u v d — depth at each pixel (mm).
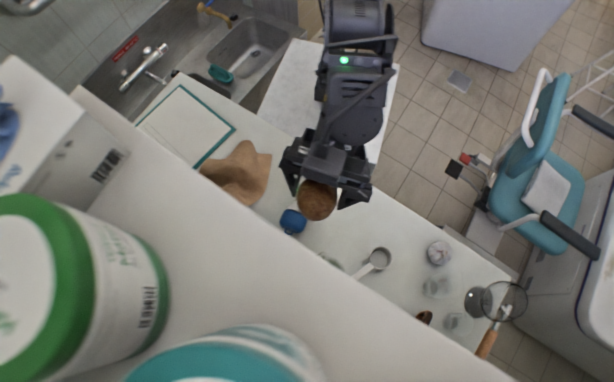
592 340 861
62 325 110
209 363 107
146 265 188
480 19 1574
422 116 1771
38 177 178
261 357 112
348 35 320
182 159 738
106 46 1128
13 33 823
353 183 405
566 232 826
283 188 717
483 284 641
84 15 970
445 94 1820
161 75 1486
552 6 1346
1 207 127
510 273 1363
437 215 1591
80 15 958
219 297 216
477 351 663
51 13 876
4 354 107
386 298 640
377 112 305
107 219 235
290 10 1648
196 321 211
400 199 1621
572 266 1047
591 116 956
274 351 127
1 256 119
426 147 1710
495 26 1578
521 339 1374
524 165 829
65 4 895
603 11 2096
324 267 222
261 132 761
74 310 114
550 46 1977
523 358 1344
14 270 117
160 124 771
